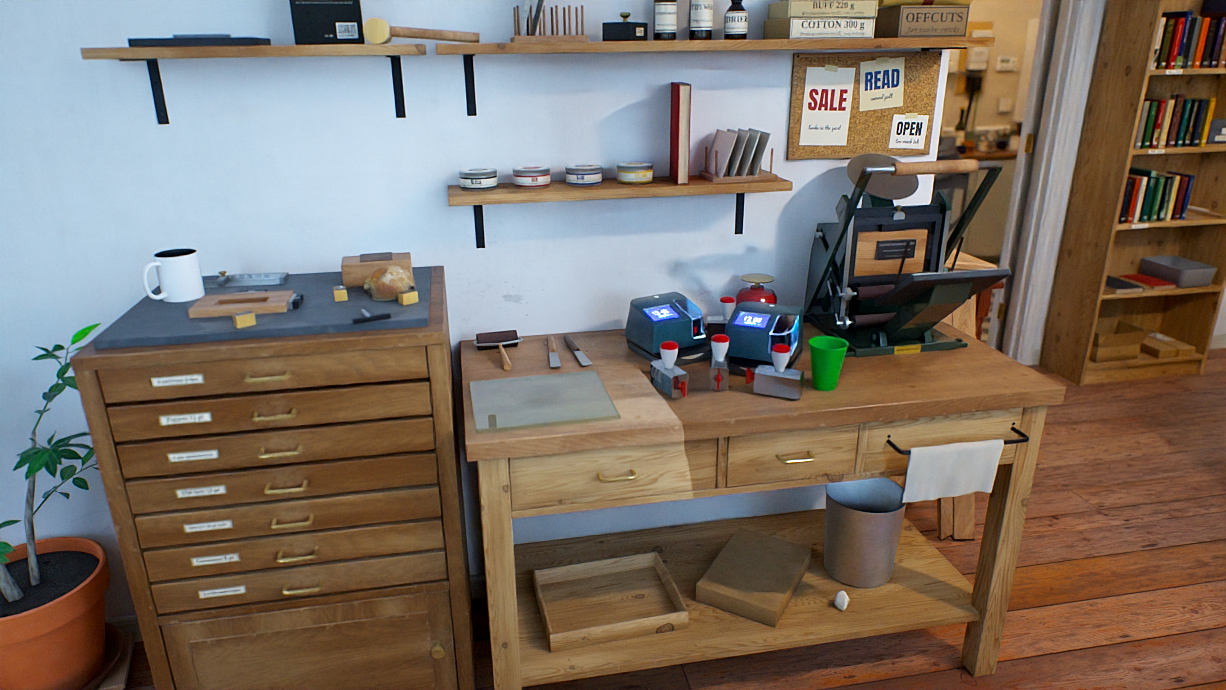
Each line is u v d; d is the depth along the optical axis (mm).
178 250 1711
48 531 2056
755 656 2109
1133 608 2269
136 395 1470
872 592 2065
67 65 1717
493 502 1607
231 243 1900
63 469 1929
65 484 2023
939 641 2153
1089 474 2979
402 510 1649
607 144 1984
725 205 2093
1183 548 2535
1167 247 3900
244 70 1782
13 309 1861
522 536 2319
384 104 1859
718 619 1975
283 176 1871
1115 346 3735
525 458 1588
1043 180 3721
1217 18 3297
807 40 1808
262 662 1705
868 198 2015
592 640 1889
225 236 1893
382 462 1605
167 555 1588
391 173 1913
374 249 1966
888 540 2029
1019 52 5682
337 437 1569
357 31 1699
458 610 1754
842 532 2049
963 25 1879
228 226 1886
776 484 1719
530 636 1926
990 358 1913
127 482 1526
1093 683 2005
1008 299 4100
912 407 1691
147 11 1710
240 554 1616
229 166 1843
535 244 2036
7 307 1858
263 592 1654
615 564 2139
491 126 1919
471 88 1878
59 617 1801
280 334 1510
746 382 1745
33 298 1861
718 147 1970
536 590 2041
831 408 1659
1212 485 2893
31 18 1676
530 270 2056
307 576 1660
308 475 1585
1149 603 2288
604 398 1722
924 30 1871
